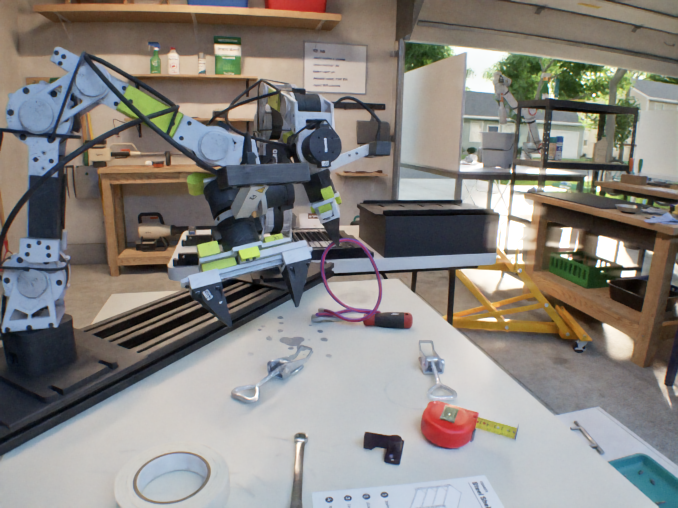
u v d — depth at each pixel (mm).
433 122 4081
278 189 706
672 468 944
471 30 4133
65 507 446
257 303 976
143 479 484
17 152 3443
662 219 2227
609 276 2933
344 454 562
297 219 4376
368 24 4078
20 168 3501
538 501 483
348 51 4091
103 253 4000
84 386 603
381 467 540
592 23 4215
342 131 4272
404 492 498
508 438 595
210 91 3893
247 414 639
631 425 1837
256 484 505
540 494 493
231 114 3986
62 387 579
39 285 586
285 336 897
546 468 536
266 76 3978
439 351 848
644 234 2333
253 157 582
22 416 524
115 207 3860
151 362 736
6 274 574
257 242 659
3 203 3204
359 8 4022
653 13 3768
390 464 545
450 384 733
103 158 3556
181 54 3755
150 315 902
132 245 4049
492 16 4032
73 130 589
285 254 678
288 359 783
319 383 729
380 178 4480
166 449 518
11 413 527
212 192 683
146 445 560
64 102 547
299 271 682
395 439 558
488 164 4262
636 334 2380
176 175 3610
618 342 2650
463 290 3558
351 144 4324
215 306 625
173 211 4069
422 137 4351
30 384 579
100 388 649
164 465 509
